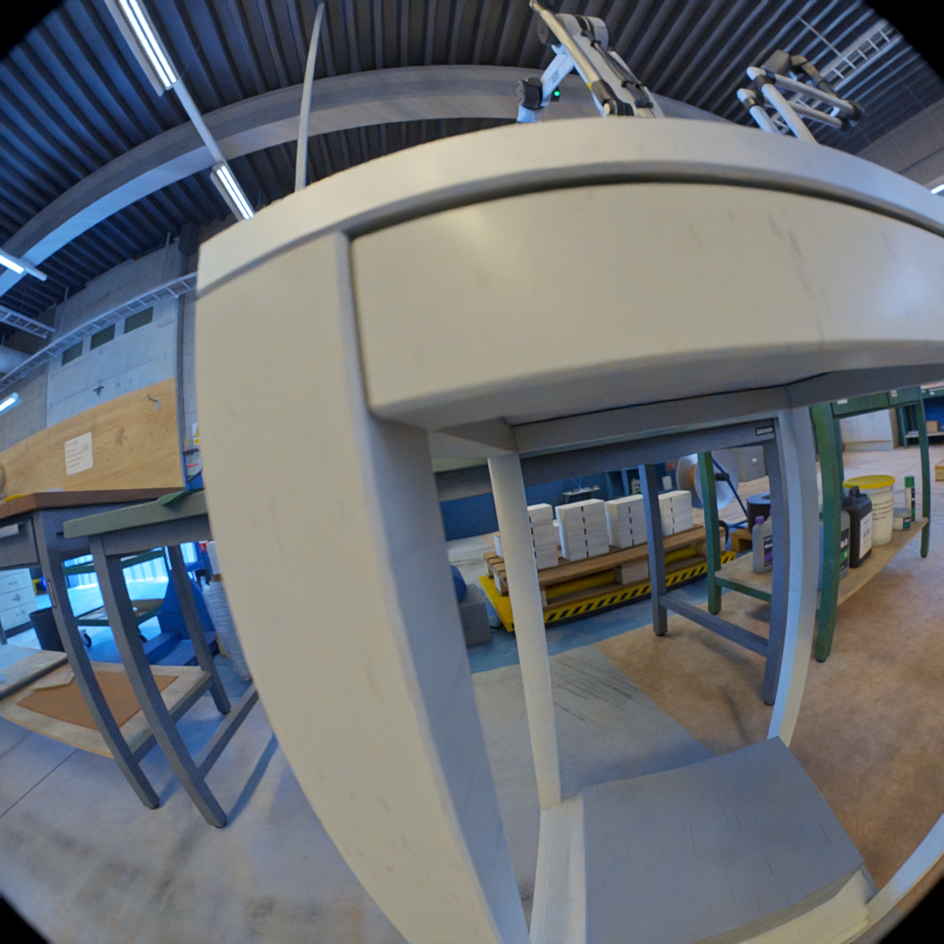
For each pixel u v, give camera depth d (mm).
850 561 880
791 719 433
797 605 442
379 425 67
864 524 859
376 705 63
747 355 51
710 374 67
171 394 1174
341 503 62
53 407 3756
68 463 1103
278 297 63
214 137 2217
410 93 2423
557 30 202
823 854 142
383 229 64
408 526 74
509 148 53
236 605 68
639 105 226
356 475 61
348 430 61
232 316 65
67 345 3774
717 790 350
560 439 499
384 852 66
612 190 52
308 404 62
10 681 629
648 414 475
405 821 64
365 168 58
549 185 56
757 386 427
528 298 56
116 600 543
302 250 61
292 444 63
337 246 60
